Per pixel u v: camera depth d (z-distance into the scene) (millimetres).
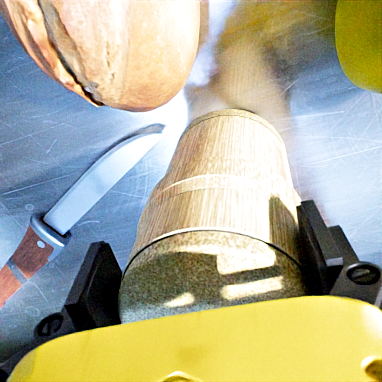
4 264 365
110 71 177
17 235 341
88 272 149
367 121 244
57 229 319
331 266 123
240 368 83
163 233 148
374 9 148
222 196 159
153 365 89
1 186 313
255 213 152
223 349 88
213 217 147
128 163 272
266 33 223
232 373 82
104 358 95
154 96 198
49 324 135
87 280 146
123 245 331
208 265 138
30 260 340
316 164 265
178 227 146
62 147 284
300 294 140
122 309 158
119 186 297
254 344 87
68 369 95
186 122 260
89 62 173
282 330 89
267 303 97
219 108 252
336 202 279
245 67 235
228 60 234
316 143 256
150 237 152
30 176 303
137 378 87
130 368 90
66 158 289
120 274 175
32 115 273
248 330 91
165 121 262
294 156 264
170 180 182
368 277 115
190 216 150
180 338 94
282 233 151
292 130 253
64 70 188
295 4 213
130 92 191
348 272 120
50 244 320
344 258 131
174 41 173
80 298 138
